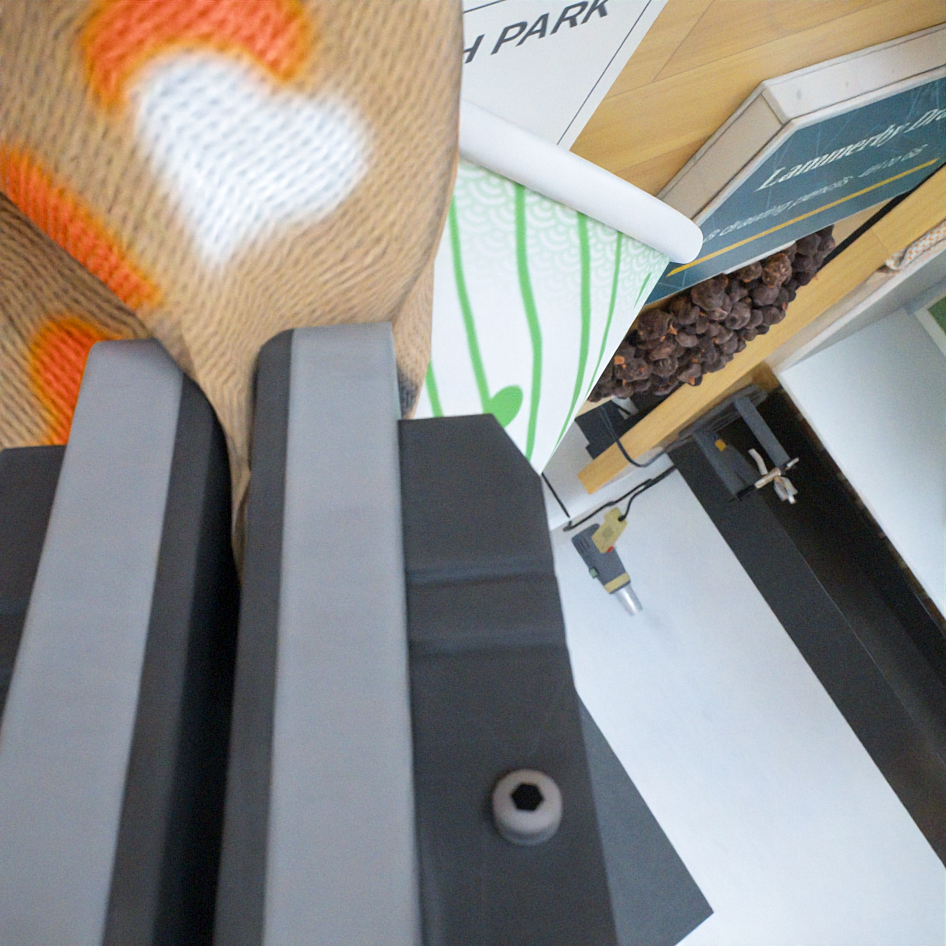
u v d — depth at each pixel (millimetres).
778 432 2446
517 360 108
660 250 113
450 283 100
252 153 57
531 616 54
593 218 104
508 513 58
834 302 1527
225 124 56
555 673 52
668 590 3063
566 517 2366
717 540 2833
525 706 50
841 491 2378
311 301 63
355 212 61
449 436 62
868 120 355
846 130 351
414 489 60
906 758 2281
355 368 60
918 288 1860
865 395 1905
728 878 3390
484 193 98
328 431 57
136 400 59
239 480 59
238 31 54
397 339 71
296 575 51
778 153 331
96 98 55
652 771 3476
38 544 58
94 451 57
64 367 75
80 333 75
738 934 3468
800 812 3009
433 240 65
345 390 59
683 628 3078
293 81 56
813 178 384
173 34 54
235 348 60
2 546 58
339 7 55
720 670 3028
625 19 236
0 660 53
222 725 55
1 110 58
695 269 409
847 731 2749
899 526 1826
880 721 2294
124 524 53
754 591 2803
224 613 58
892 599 2389
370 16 56
